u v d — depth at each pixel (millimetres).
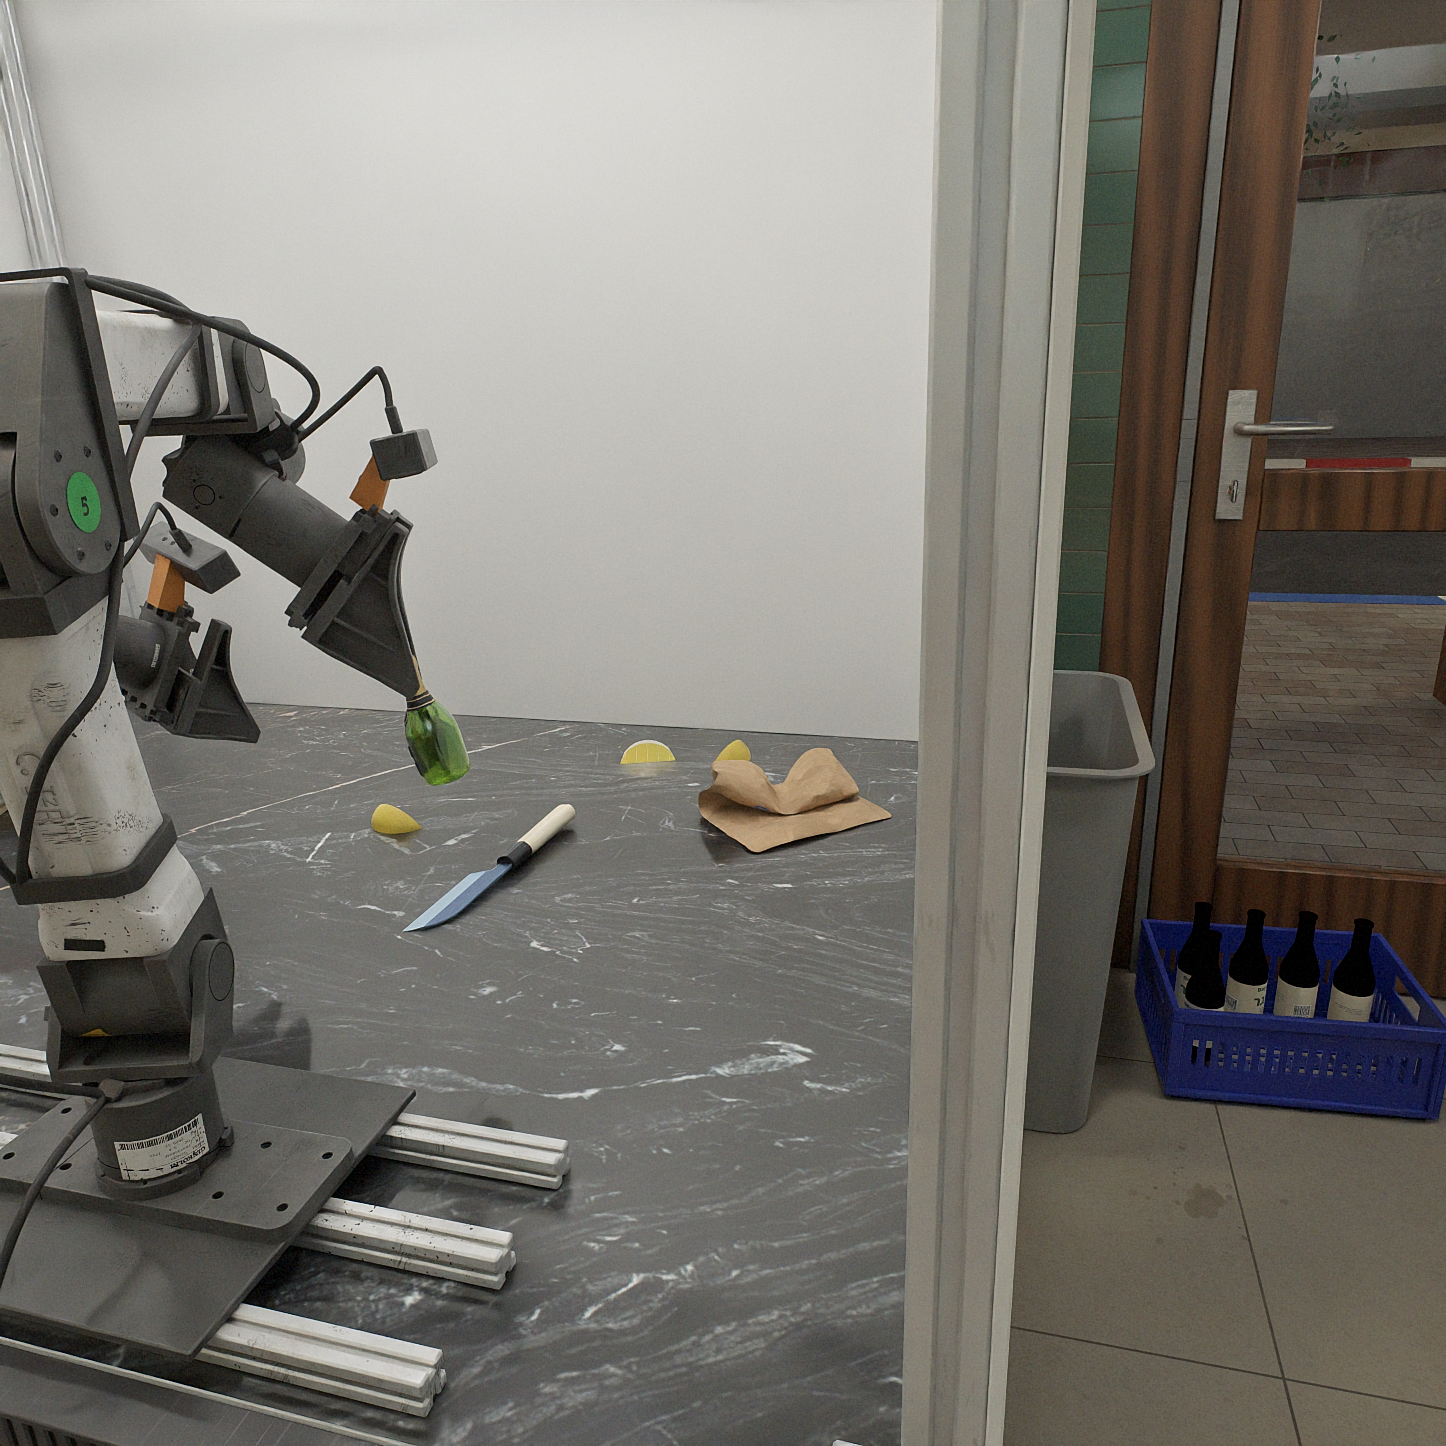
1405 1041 1631
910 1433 392
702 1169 630
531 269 1275
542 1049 748
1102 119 1679
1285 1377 1263
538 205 1249
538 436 1337
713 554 1324
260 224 1349
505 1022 781
